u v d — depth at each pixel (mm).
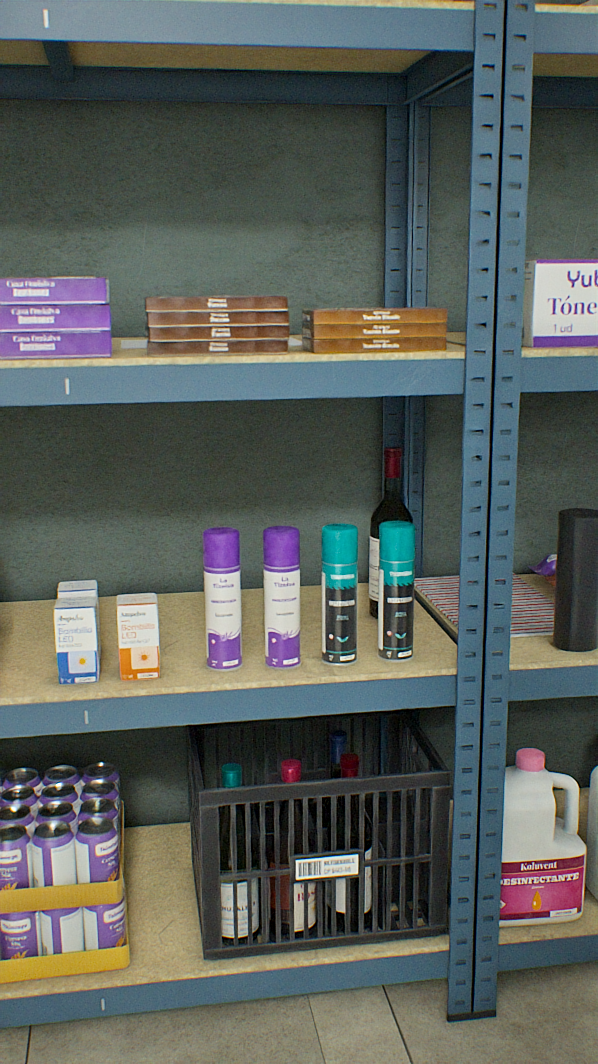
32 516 2016
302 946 1752
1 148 1863
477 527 1609
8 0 1352
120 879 1682
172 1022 1805
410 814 1950
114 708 1587
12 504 2005
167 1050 1740
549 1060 1712
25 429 1978
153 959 1744
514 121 1482
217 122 1911
